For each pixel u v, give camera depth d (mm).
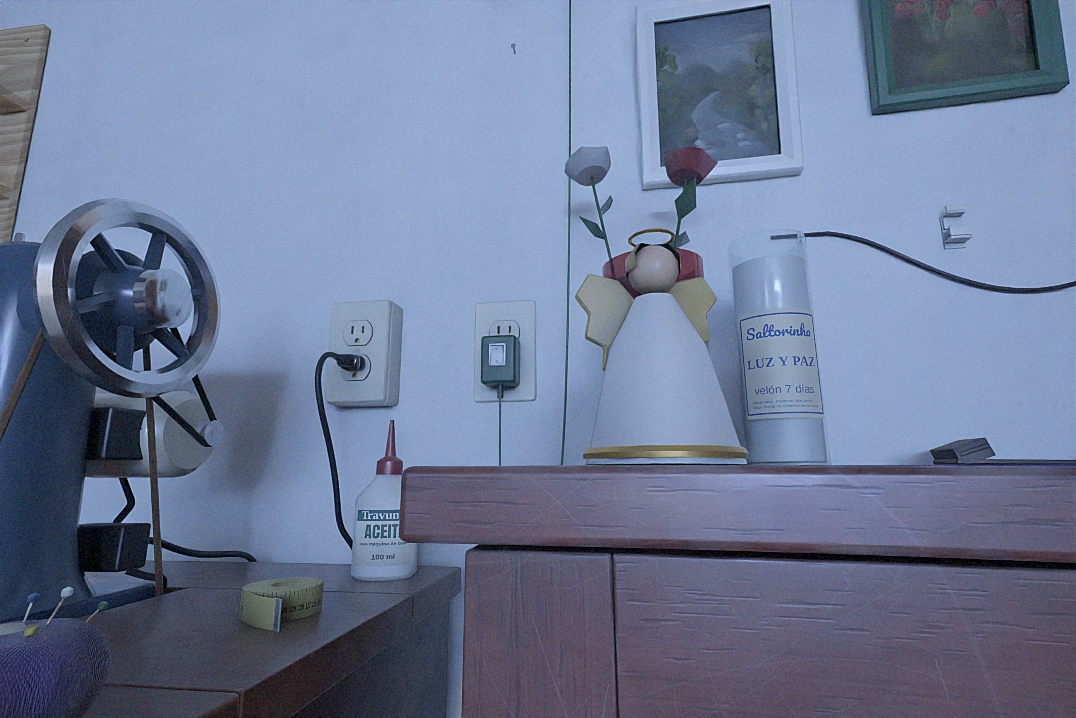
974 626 143
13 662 179
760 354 455
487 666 162
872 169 580
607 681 155
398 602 384
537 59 682
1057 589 141
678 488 148
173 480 654
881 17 589
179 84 778
